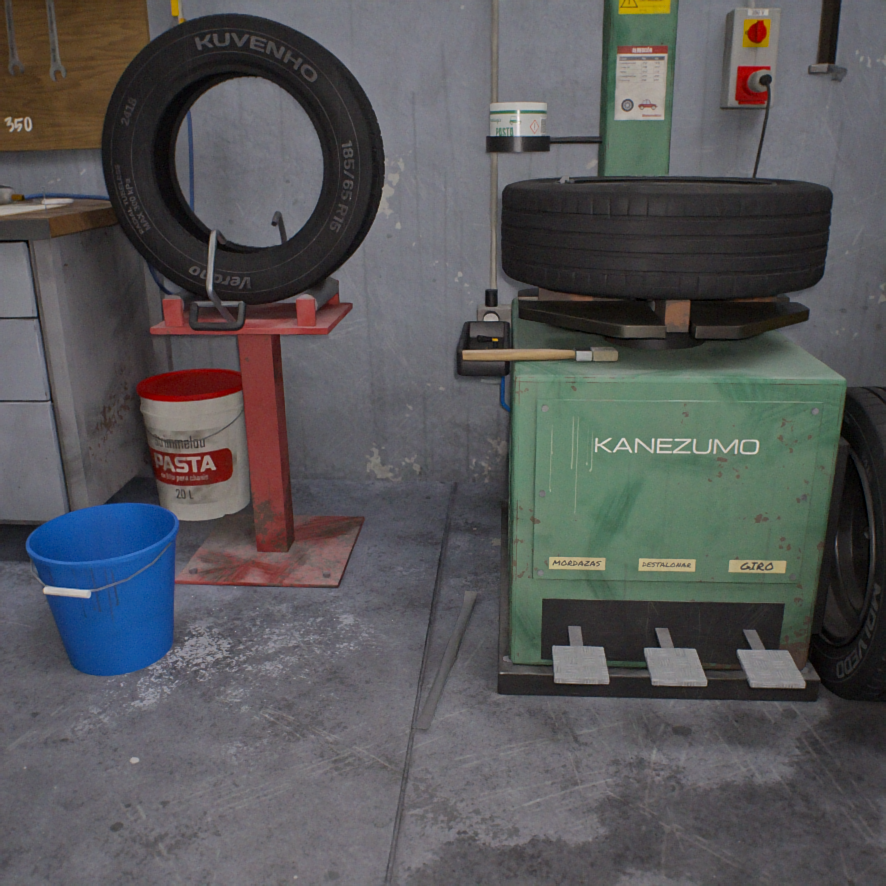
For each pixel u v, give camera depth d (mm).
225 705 1619
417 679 1696
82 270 2107
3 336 1942
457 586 2054
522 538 1557
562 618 1601
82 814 1348
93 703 1625
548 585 1584
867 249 2384
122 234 2325
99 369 2207
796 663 1603
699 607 1575
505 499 2554
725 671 1620
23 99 2384
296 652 1790
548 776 1428
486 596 2006
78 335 2093
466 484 2670
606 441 1481
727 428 1459
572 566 1561
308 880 1225
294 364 2604
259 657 1773
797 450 1463
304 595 2019
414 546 2261
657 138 1938
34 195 2184
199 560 2168
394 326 2546
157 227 1913
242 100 2369
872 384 2505
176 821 1335
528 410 1479
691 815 1337
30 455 2034
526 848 1279
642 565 1551
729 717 1568
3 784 1412
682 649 1500
